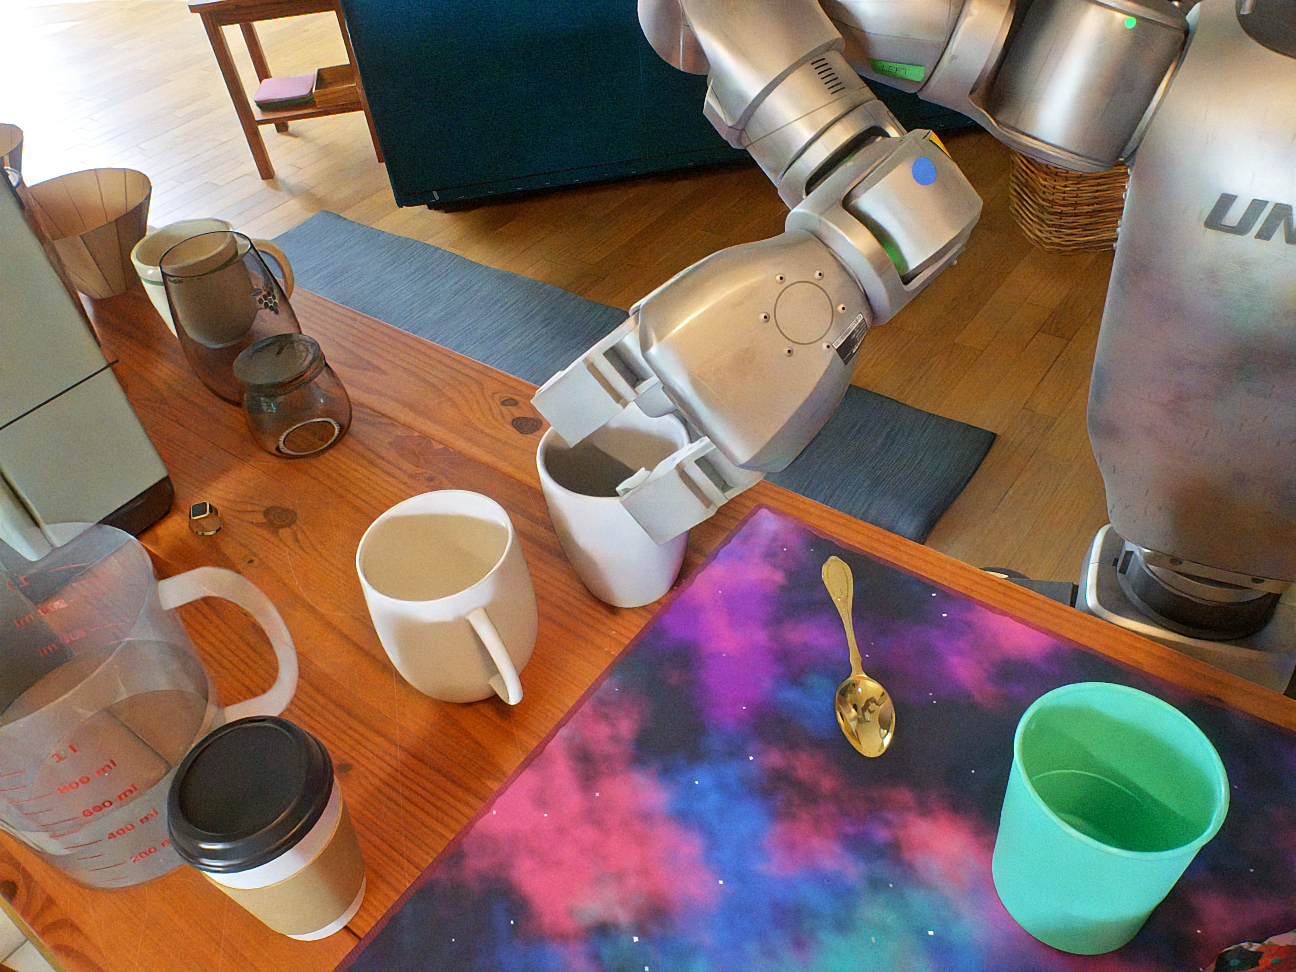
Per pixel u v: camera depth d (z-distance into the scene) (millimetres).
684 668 548
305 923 433
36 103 3749
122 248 868
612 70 2399
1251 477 523
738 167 2859
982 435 1919
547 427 715
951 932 434
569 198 2809
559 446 559
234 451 726
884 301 393
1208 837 354
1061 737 425
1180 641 639
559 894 461
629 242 2600
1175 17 440
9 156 960
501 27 2298
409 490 678
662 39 479
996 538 1736
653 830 481
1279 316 453
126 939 465
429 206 2743
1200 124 438
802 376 386
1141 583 651
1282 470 512
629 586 558
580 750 517
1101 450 570
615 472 595
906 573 585
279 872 396
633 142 2527
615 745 517
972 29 451
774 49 430
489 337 2321
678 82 2441
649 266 2503
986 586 574
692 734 518
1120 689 401
